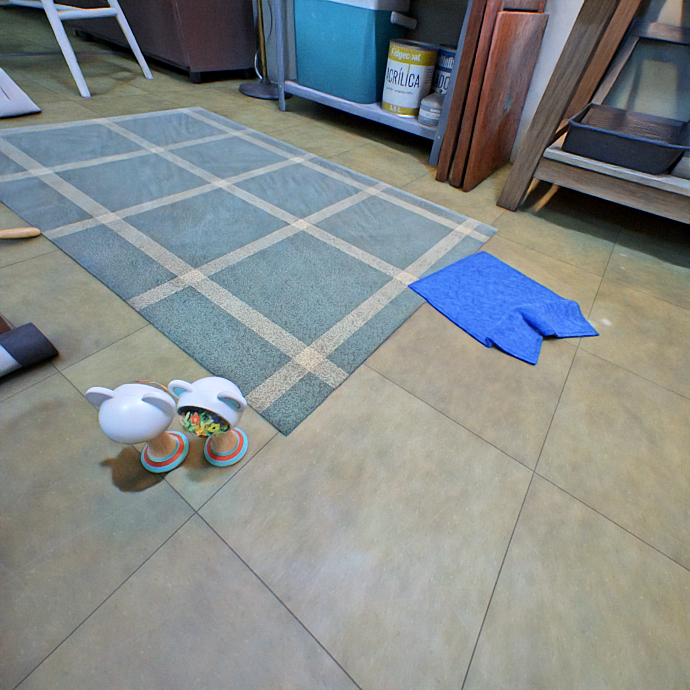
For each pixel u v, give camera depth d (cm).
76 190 82.2
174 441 41.0
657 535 41.2
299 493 40.1
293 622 32.2
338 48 123.2
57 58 162.4
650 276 83.0
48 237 68.4
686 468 47.8
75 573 33.2
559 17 105.0
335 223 84.5
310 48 129.4
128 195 83.3
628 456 48.1
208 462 41.5
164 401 32.7
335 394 50.2
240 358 52.6
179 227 76.0
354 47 119.8
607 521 41.6
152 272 64.5
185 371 50.3
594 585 36.9
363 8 111.8
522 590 35.8
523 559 37.8
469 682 30.7
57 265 63.5
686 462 48.5
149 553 34.7
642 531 41.3
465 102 97.1
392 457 44.4
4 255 63.9
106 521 36.3
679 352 64.6
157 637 30.7
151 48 159.9
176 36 147.1
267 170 102.5
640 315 71.6
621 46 105.8
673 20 97.7
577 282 78.0
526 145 90.4
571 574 37.3
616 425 51.6
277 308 61.2
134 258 66.8
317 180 101.2
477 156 102.0
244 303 61.2
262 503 39.0
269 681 29.5
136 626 31.1
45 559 33.8
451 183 109.4
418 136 143.6
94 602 31.9
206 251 70.9
